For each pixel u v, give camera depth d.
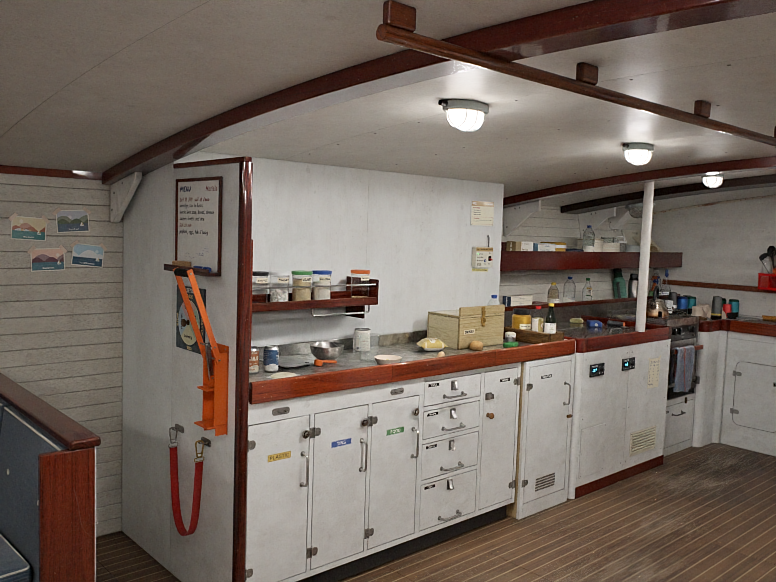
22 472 2.252
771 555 3.601
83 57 1.888
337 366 3.314
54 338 3.334
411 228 4.045
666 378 4.935
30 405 2.354
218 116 2.560
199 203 2.900
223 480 2.826
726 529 3.906
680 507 4.204
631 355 4.592
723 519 4.045
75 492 2.016
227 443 2.794
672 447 5.244
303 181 3.530
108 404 3.529
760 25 1.548
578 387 4.225
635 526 3.905
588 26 1.435
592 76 1.953
